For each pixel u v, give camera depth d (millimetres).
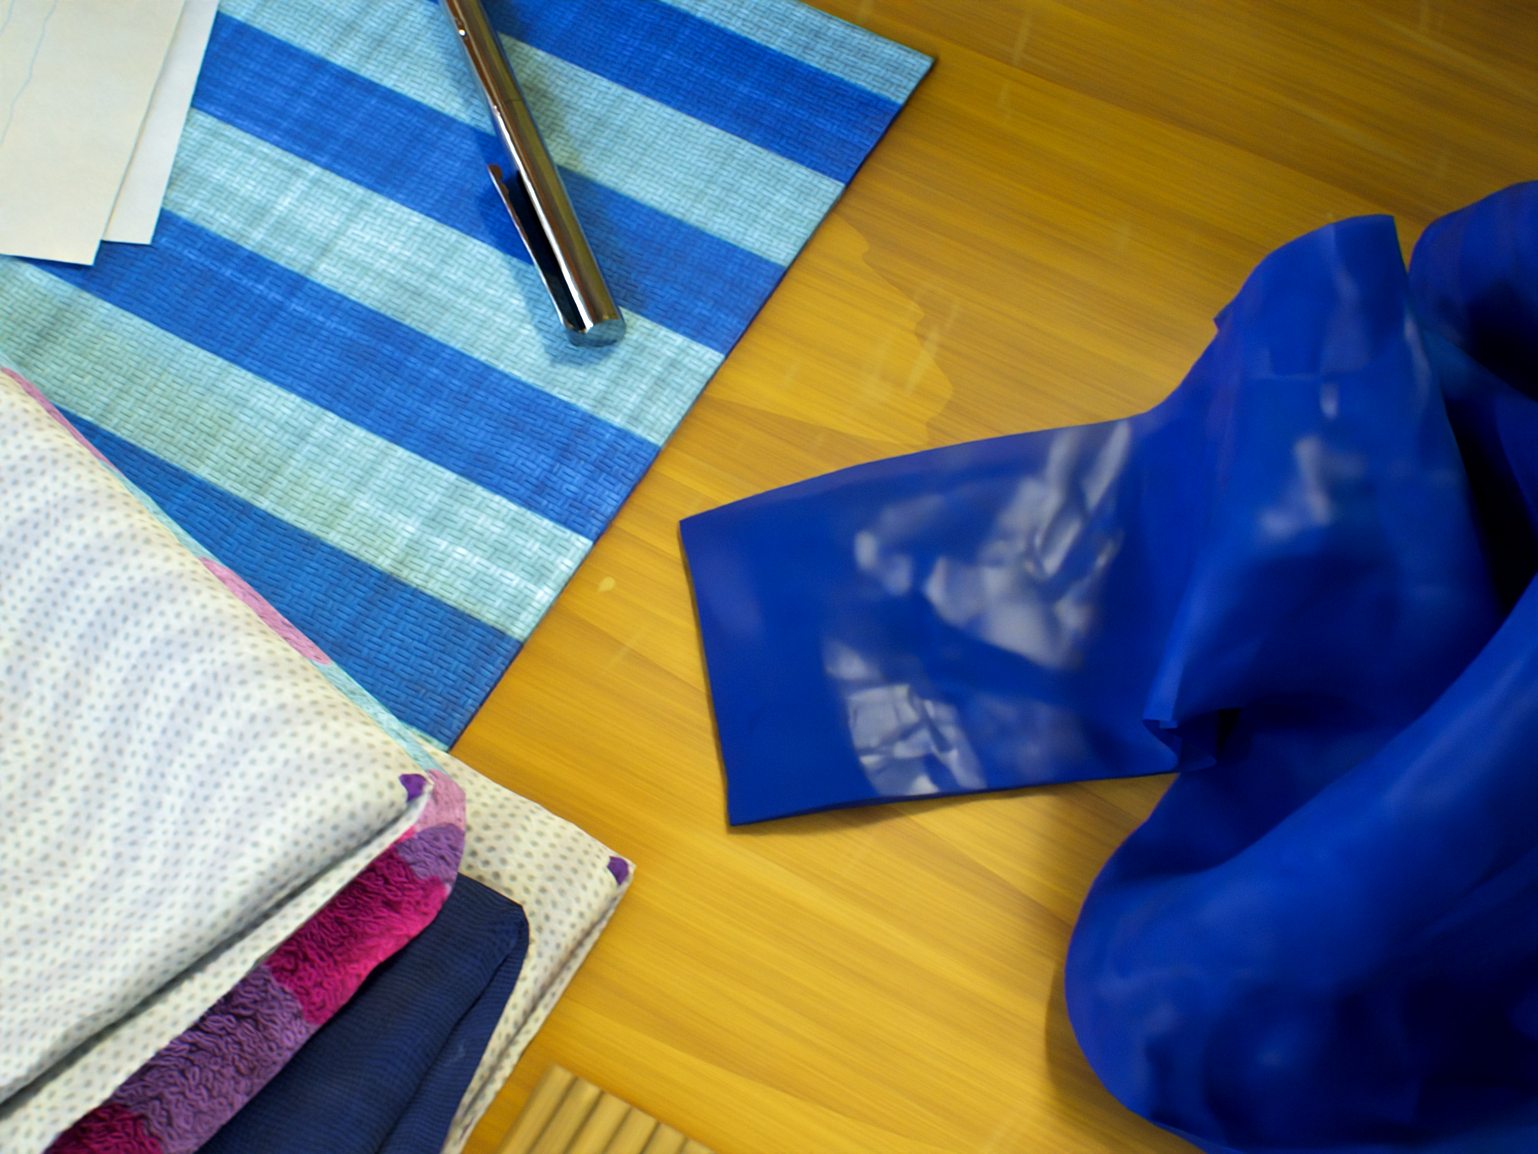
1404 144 467
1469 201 460
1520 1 485
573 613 415
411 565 418
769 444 432
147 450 429
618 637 413
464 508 423
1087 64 476
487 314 444
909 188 461
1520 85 474
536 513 423
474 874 382
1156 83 474
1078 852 394
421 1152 357
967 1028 380
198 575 371
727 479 429
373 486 425
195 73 470
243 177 459
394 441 430
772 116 467
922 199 460
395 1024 365
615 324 436
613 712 406
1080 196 460
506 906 376
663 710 406
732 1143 370
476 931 373
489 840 384
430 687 406
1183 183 462
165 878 347
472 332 442
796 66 473
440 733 402
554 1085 372
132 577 372
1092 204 459
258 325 442
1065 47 478
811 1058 377
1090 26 481
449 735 402
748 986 383
